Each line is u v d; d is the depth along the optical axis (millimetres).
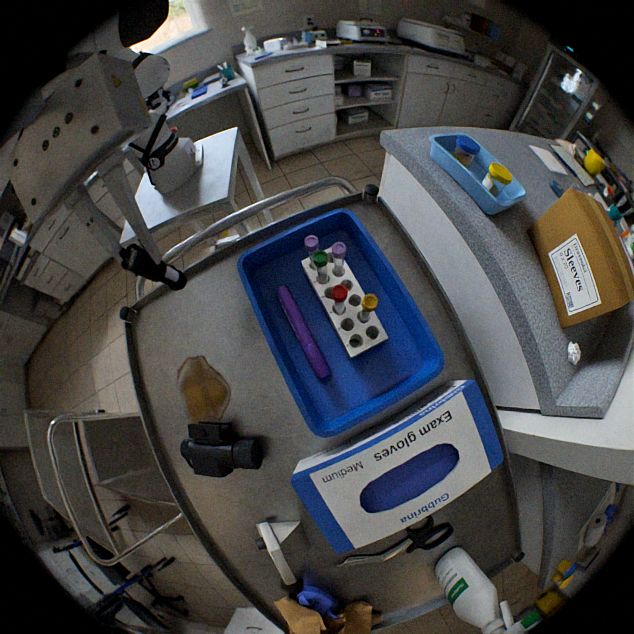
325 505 197
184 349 318
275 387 297
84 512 314
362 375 292
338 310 307
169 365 313
